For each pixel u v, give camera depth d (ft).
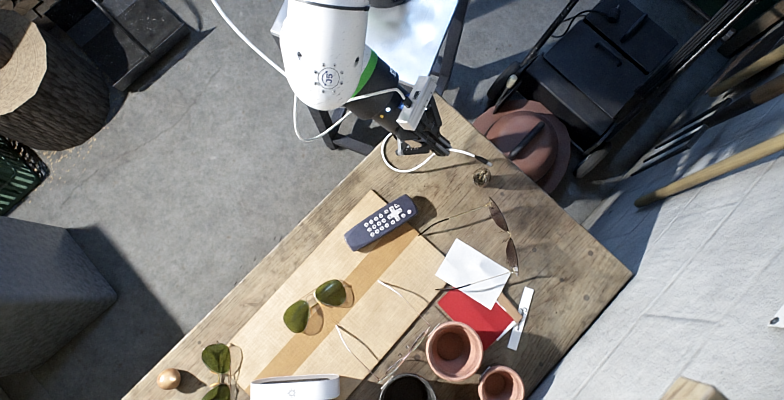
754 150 2.908
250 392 3.136
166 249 6.094
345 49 2.115
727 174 3.374
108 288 5.867
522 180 3.420
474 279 3.271
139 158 6.310
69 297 5.072
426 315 3.247
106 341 5.886
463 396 3.153
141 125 6.393
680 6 6.739
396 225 3.270
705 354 2.028
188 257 6.077
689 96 6.495
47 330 5.202
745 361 1.802
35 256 5.077
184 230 6.139
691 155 4.490
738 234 2.594
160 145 6.343
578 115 5.634
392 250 3.308
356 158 6.321
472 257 3.311
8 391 5.773
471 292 3.247
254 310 3.249
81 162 6.297
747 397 1.659
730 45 6.400
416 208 3.312
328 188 6.246
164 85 6.497
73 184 6.243
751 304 2.035
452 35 5.111
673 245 3.187
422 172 3.428
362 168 3.432
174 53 6.582
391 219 3.277
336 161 6.312
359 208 3.361
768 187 2.732
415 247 3.313
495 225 3.361
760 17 5.819
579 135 5.916
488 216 3.372
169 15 6.585
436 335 2.996
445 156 3.450
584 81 5.662
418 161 3.443
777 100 3.725
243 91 6.485
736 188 3.065
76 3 6.326
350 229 3.273
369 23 3.501
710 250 2.716
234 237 6.125
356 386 3.145
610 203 5.683
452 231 3.352
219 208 6.193
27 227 5.368
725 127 4.290
